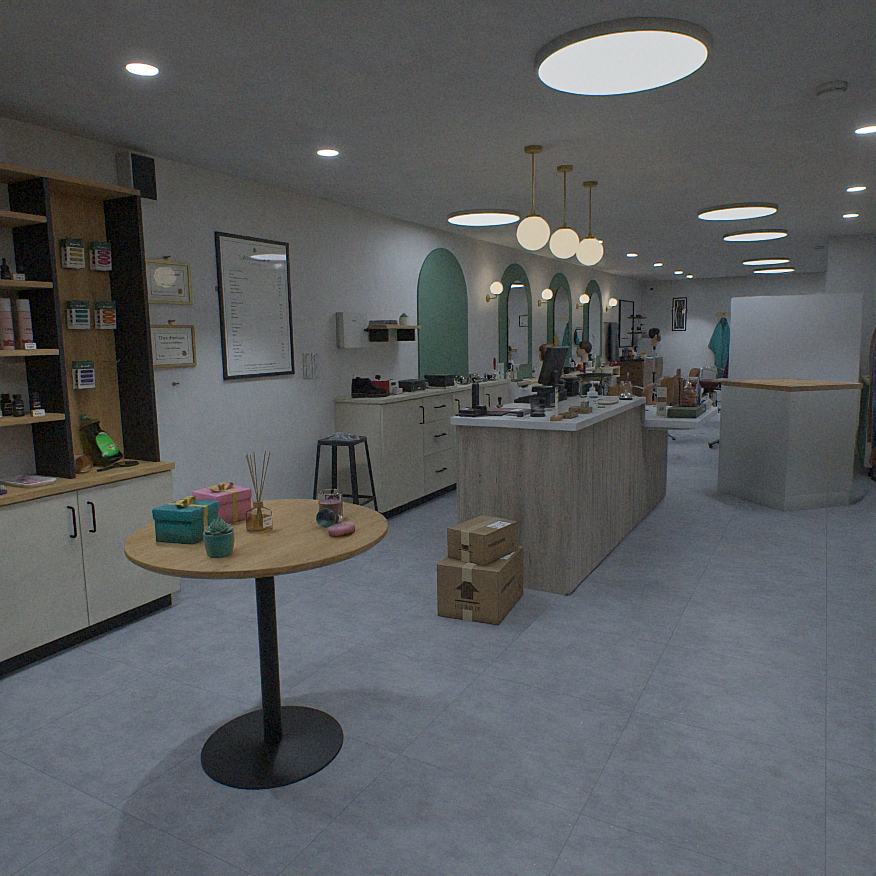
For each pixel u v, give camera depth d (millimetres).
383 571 3963
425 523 4964
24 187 2928
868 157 3926
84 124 3078
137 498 3243
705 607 3363
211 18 2086
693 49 2293
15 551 2761
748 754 2191
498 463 3640
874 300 7126
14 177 2864
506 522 3433
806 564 3952
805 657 2832
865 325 7193
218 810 1974
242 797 2028
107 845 1845
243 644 3047
